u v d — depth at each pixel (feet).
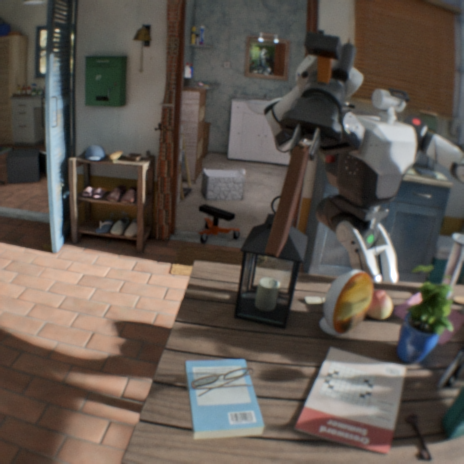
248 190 14.533
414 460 1.752
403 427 2.061
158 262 9.309
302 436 2.142
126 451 2.052
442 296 2.466
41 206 12.278
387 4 7.189
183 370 2.766
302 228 9.638
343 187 4.461
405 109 7.847
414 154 4.365
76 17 8.963
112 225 10.346
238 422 2.198
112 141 9.915
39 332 6.664
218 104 18.910
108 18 8.843
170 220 10.106
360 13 7.547
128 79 9.286
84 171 10.206
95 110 9.725
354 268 4.513
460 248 3.390
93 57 9.245
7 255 9.203
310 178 9.175
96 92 9.136
